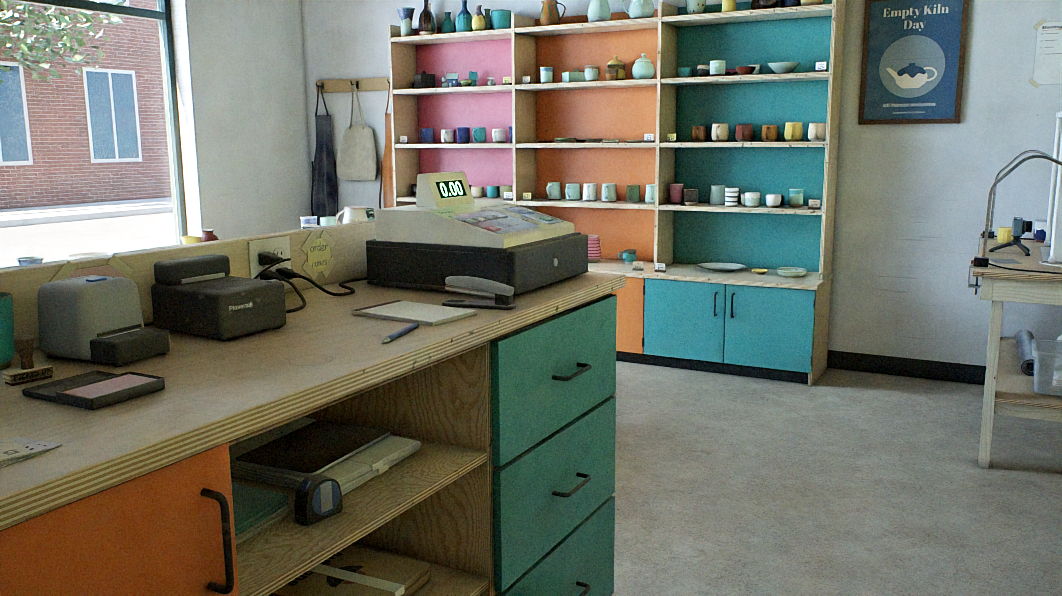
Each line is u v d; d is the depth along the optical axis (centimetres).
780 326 444.8
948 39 426.9
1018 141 420.4
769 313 446.4
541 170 544.5
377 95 596.2
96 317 130.9
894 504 301.4
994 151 425.9
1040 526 283.5
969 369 446.2
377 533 184.2
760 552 267.4
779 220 479.5
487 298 182.7
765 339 449.5
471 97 560.3
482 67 553.0
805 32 458.0
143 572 97.9
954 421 388.3
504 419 168.0
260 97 588.0
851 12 446.7
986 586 246.1
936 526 284.2
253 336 149.0
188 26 533.0
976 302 440.0
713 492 312.8
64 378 120.1
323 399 120.5
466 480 170.8
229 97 564.9
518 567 177.8
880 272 459.6
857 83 450.6
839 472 330.5
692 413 402.6
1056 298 310.1
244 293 147.0
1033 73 413.2
